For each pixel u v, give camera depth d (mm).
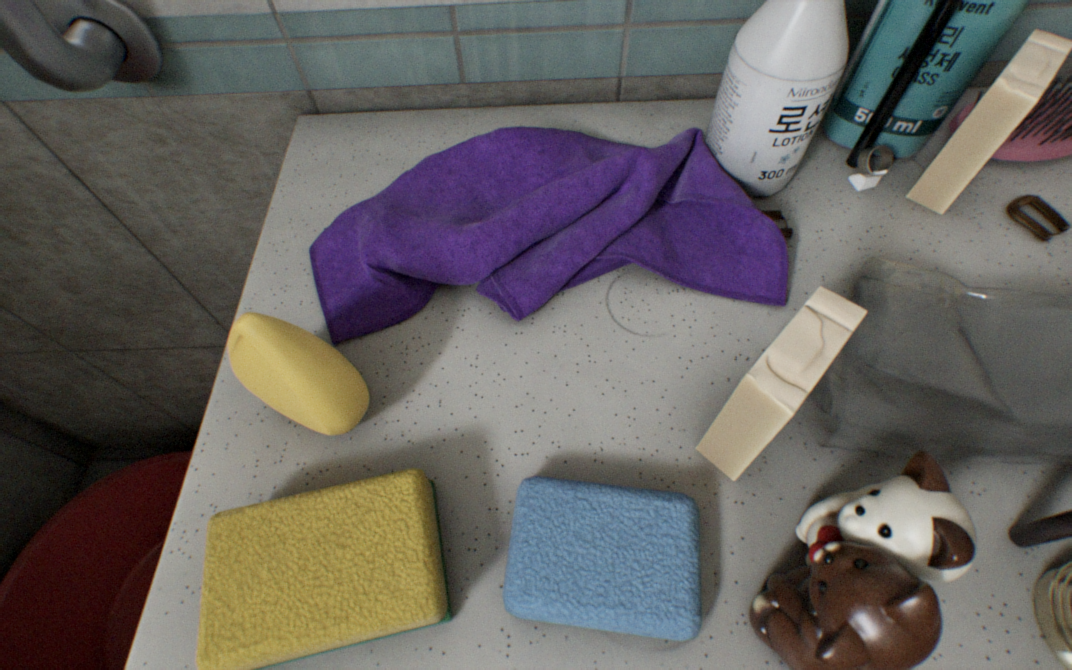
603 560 254
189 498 298
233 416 321
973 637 253
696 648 254
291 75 432
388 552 248
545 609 246
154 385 898
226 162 507
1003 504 282
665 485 292
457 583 271
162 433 1078
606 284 359
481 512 289
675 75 438
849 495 252
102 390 911
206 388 909
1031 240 365
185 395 931
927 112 370
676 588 247
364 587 240
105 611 973
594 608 244
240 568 246
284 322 262
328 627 233
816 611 215
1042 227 363
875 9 356
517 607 247
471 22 399
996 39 329
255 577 244
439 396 323
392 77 435
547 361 332
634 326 343
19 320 728
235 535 254
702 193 364
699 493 290
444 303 356
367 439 311
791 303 347
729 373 324
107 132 477
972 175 350
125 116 464
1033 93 306
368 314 351
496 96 452
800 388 222
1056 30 411
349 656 257
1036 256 359
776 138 345
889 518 213
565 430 310
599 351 335
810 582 219
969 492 285
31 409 972
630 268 365
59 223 573
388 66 427
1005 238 367
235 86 440
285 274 373
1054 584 254
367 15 393
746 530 279
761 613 247
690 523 262
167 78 433
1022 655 249
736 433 259
